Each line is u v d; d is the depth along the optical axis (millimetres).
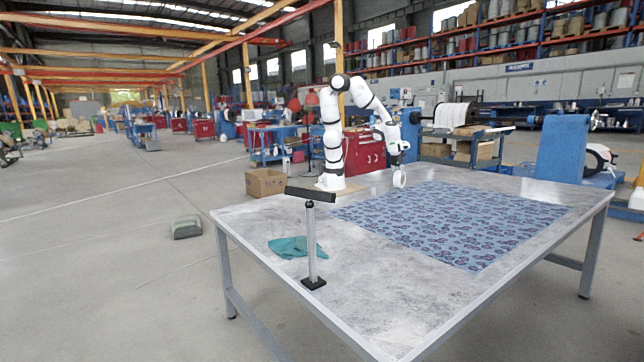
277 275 1095
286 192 909
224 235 1691
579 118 3210
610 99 9187
